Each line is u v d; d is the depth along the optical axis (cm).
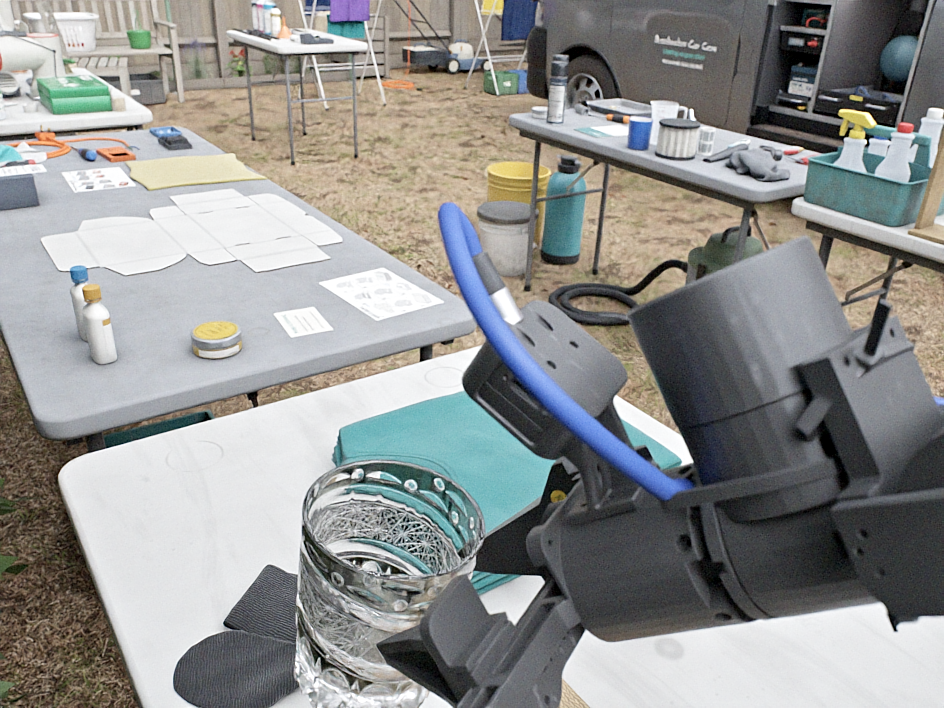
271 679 71.0
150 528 90.3
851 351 22.6
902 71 440.7
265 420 111.2
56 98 282.6
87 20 644.0
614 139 283.3
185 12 788.5
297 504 95.0
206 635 76.8
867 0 436.5
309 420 111.6
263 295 149.6
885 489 21.6
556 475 36.3
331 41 502.2
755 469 23.9
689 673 74.9
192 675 72.3
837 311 24.2
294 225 185.4
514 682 26.1
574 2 549.1
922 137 201.9
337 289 153.3
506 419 28.4
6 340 129.9
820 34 432.9
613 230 429.7
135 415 115.3
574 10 550.8
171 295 148.1
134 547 87.4
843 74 450.7
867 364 22.4
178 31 791.7
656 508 27.3
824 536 23.4
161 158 236.5
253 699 69.3
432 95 783.6
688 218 454.0
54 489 215.0
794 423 23.2
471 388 28.4
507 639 28.3
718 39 462.6
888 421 22.7
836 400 22.1
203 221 185.6
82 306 127.0
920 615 20.5
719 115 474.8
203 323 138.0
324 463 102.6
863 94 455.8
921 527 19.8
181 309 142.7
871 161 214.7
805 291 23.6
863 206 206.3
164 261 162.3
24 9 714.0
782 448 23.4
